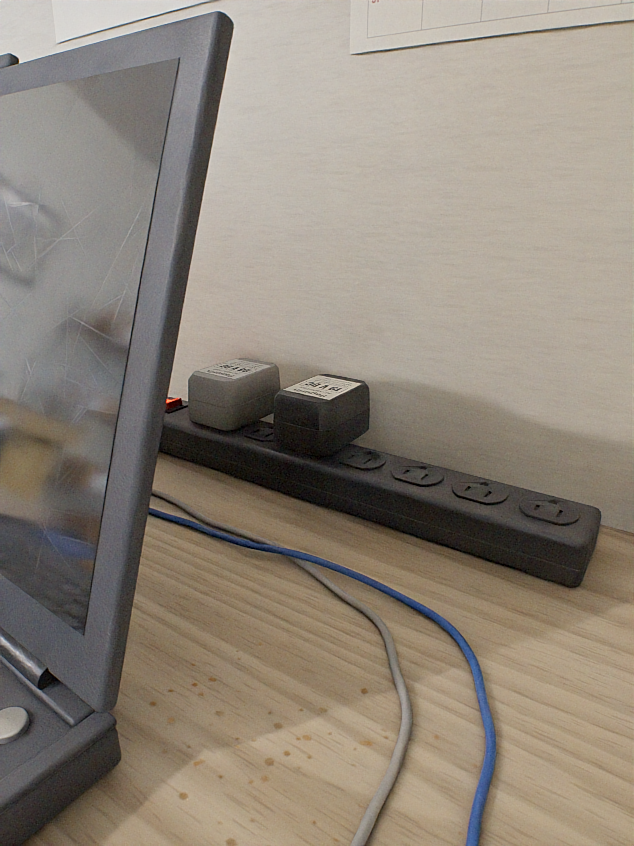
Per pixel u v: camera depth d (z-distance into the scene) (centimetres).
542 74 33.5
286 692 24.4
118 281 19.4
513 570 32.8
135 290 18.8
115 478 19.2
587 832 18.8
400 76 38.0
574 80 32.7
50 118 22.1
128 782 20.4
